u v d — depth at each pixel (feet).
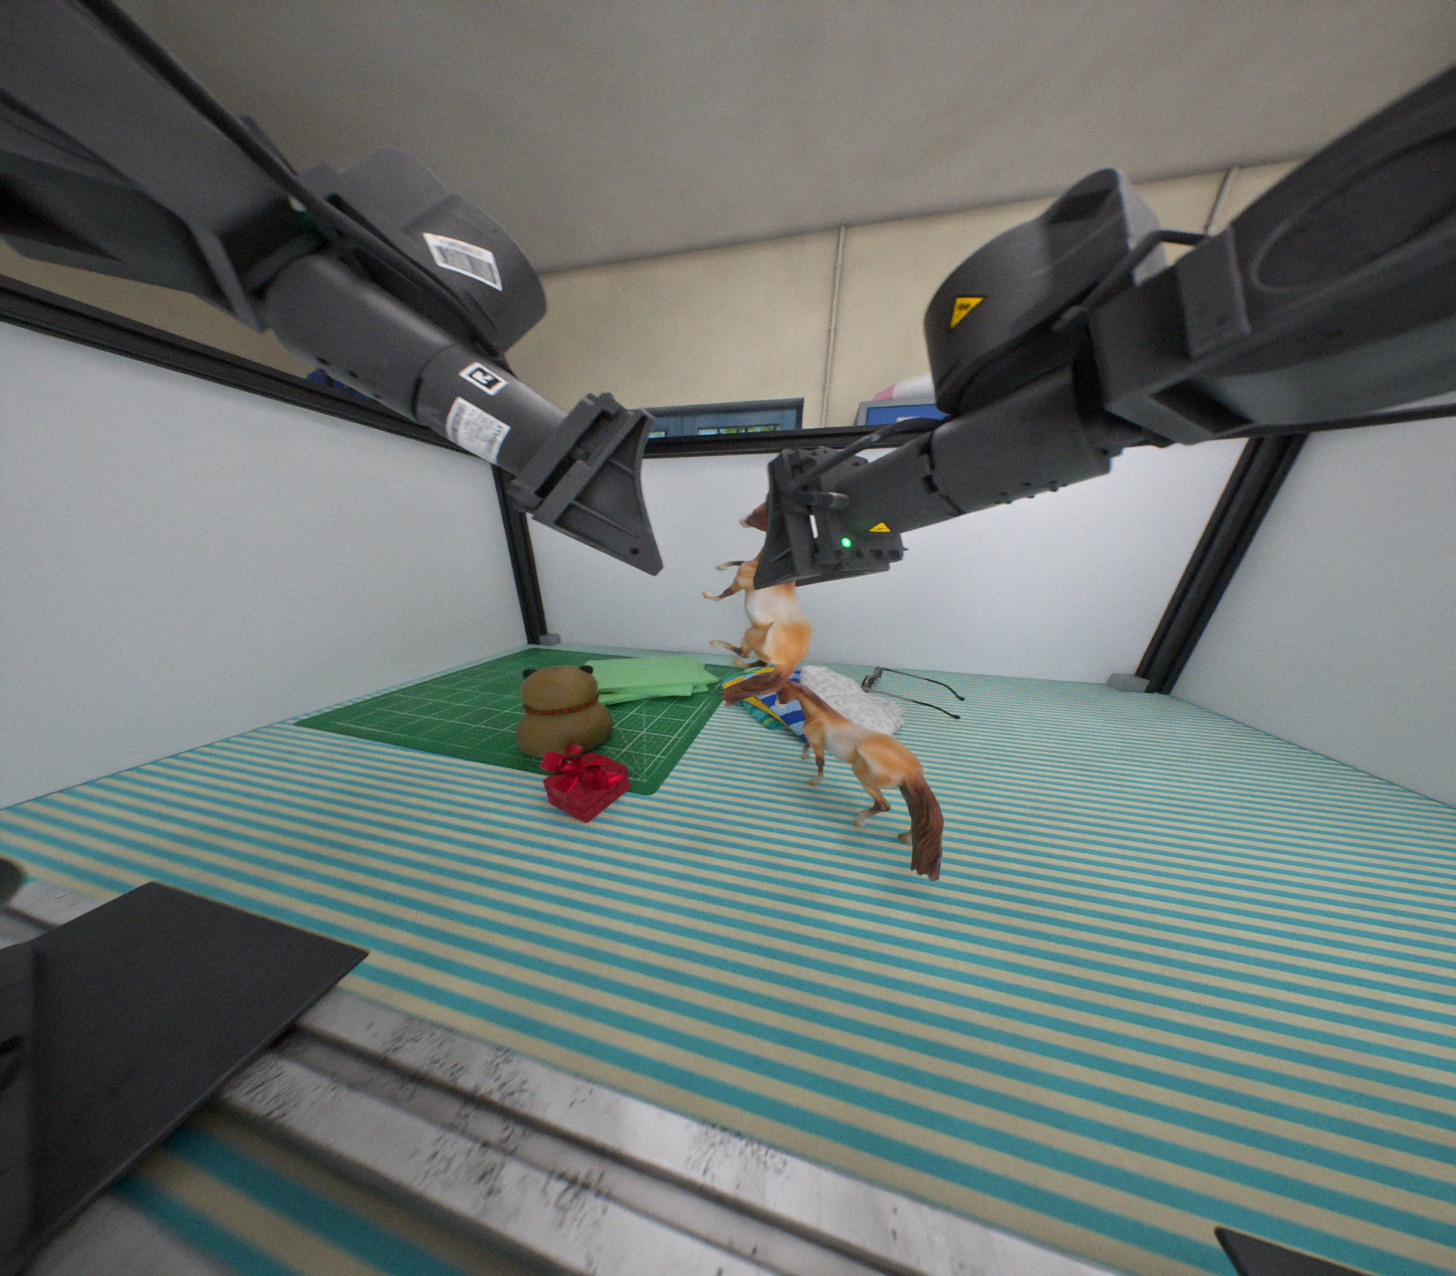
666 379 4.417
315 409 1.694
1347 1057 0.604
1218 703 1.948
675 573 2.773
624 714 1.825
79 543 1.202
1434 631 1.300
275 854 0.972
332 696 1.892
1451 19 2.173
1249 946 0.776
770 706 1.699
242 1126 0.516
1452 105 0.191
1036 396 0.406
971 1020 0.645
